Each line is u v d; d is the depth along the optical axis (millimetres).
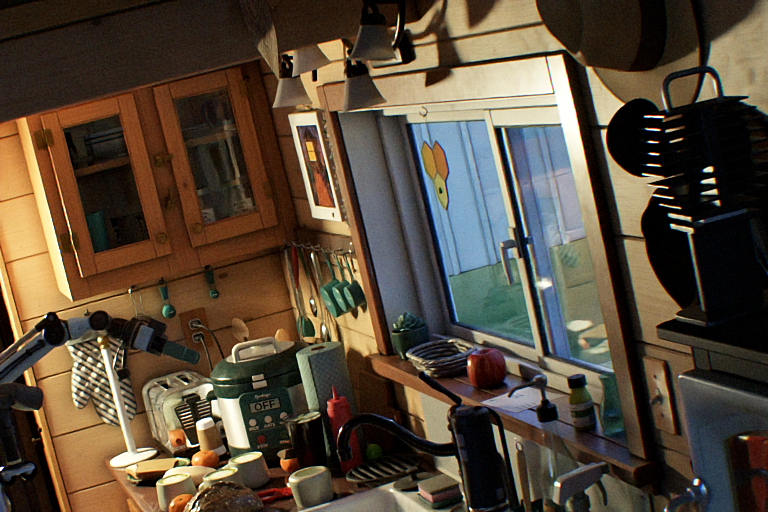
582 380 2595
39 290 4305
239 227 4088
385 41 2711
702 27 1873
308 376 3690
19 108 2697
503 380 3071
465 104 2980
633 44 1946
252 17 2669
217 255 4103
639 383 2336
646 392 2332
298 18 2794
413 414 3585
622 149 1378
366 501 3401
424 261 3569
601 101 2217
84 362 4324
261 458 3707
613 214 2284
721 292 1342
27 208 4276
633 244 2244
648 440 2349
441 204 3131
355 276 3747
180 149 4033
